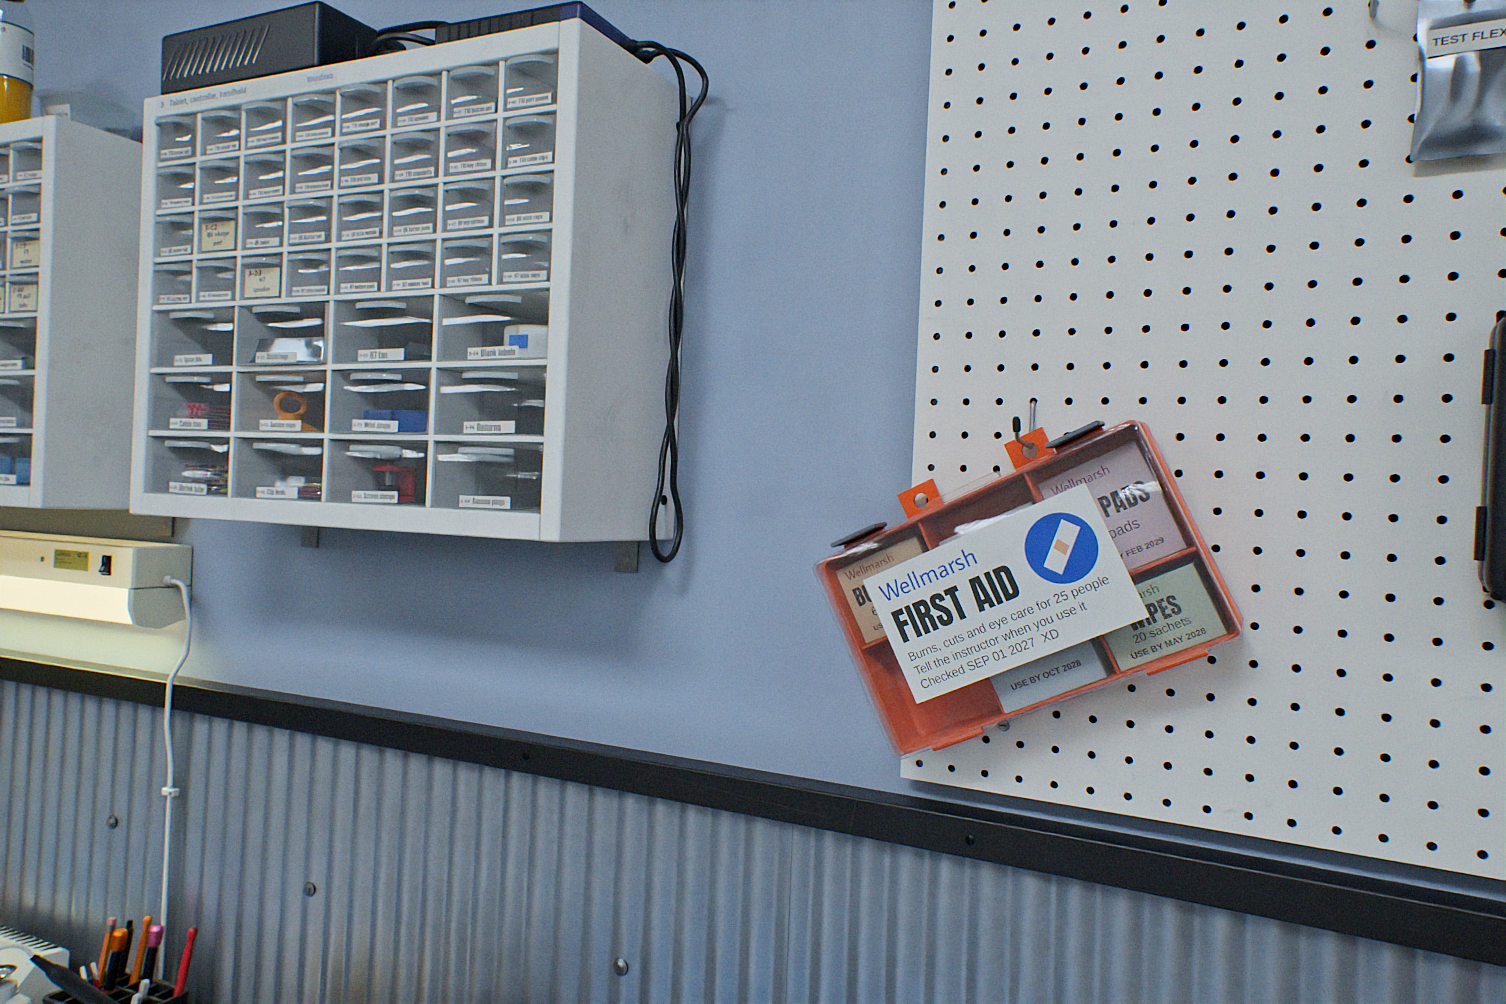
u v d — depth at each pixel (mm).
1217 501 760
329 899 1133
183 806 1248
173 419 1040
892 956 860
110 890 1291
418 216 949
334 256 949
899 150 893
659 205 940
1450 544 699
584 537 860
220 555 1254
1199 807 761
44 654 1396
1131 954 779
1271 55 752
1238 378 756
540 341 873
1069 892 798
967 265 844
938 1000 840
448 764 1072
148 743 1277
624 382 902
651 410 939
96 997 1058
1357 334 724
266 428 985
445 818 1071
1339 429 728
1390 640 730
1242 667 751
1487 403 657
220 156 1017
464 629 1090
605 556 1015
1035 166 822
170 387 1072
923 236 861
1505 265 690
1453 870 695
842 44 918
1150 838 790
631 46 912
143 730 1277
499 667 1069
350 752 1130
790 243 935
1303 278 739
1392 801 710
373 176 927
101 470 1177
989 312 835
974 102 845
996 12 839
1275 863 748
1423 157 700
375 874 1109
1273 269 748
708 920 937
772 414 940
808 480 923
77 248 1149
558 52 849
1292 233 743
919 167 884
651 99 923
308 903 1145
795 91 937
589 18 875
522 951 1027
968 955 835
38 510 1409
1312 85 740
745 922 918
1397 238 716
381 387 995
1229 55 764
